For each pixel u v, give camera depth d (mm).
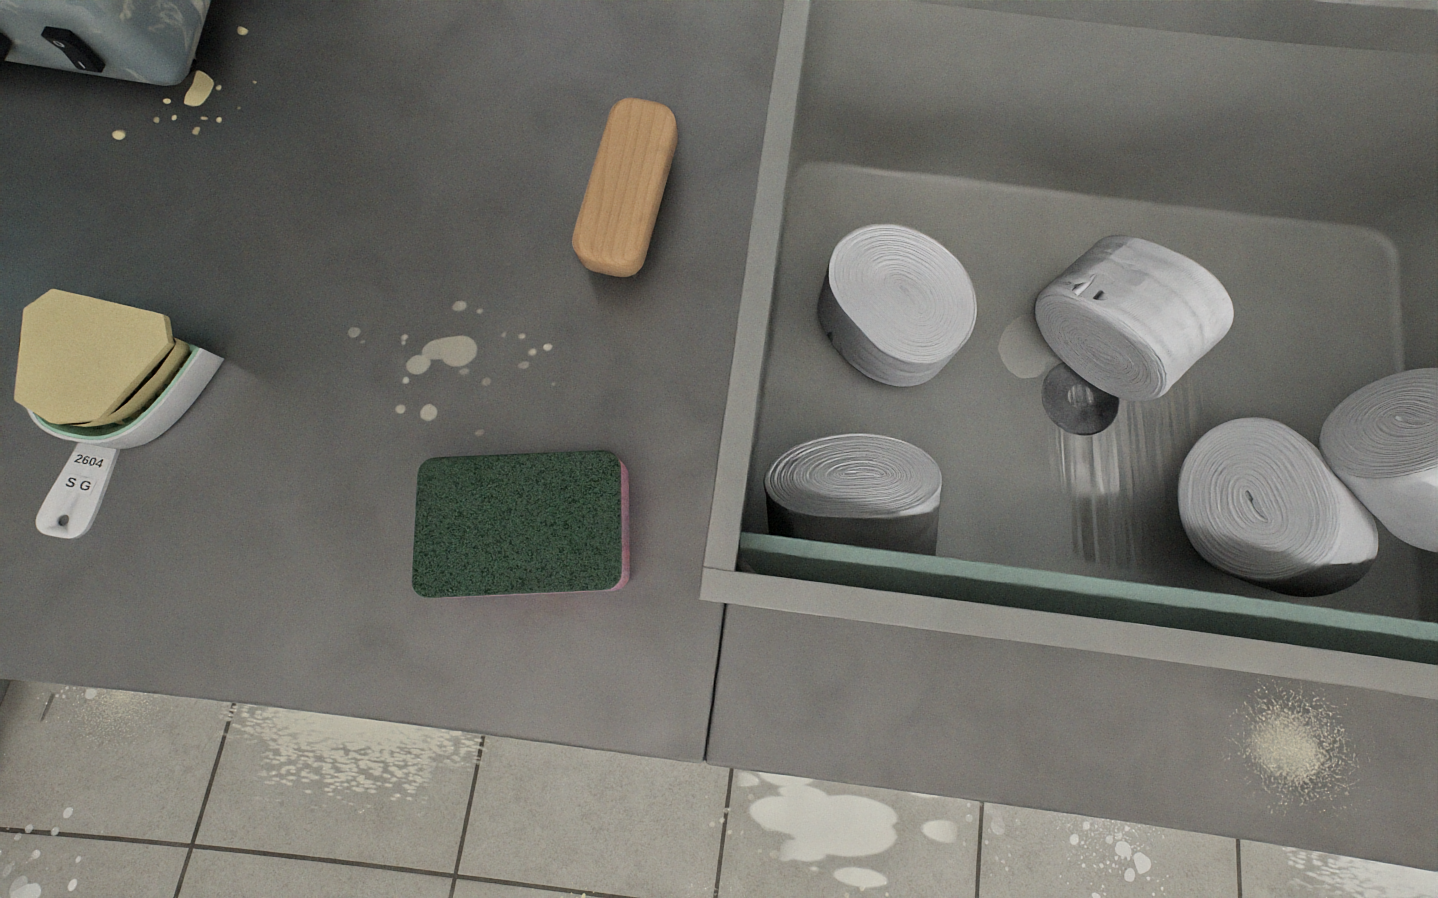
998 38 501
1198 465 557
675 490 376
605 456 346
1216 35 475
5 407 379
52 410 349
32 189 404
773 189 411
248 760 1157
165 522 368
